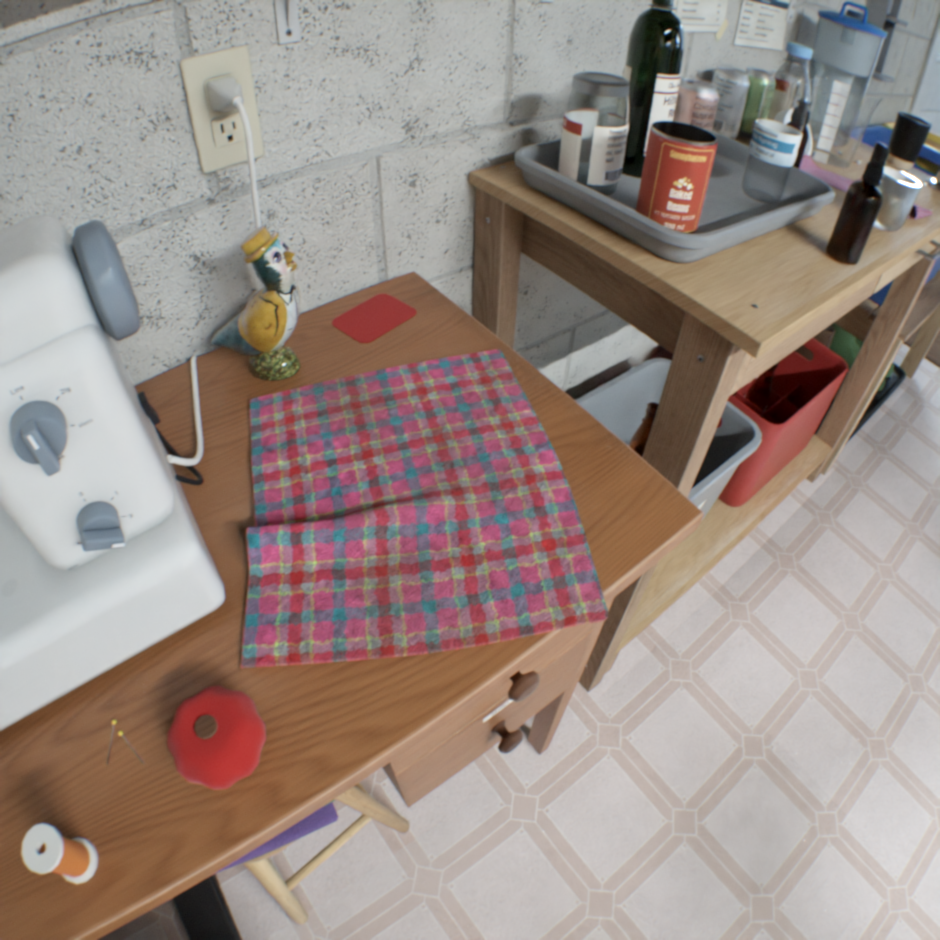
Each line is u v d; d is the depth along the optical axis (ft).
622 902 2.863
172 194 1.705
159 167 1.622
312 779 1.133
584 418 1.887
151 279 1.835
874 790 3.194
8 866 0.913
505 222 2.425
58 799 1.034
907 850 2.896
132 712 1.193
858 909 2.697
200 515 1.585
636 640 4.008
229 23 1.468
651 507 1.649
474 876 2.971
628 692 3.749
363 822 2.712
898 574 4.357
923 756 3.311
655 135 1.788
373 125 2.005
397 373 1.988
